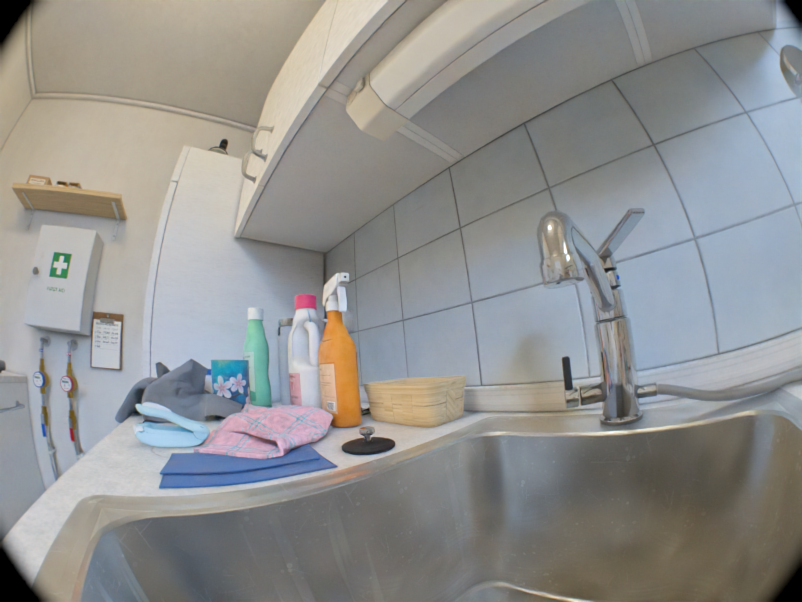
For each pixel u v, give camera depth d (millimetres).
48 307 497
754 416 103
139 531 83
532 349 430
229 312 742
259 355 646
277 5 740
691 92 213
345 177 606
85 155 706
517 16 205
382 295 741
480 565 263
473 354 516
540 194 437
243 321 767
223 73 1016
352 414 436
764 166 141
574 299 385
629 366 239
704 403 183
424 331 616
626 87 302
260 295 822
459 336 545
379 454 289
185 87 996
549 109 419
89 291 700
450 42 251
